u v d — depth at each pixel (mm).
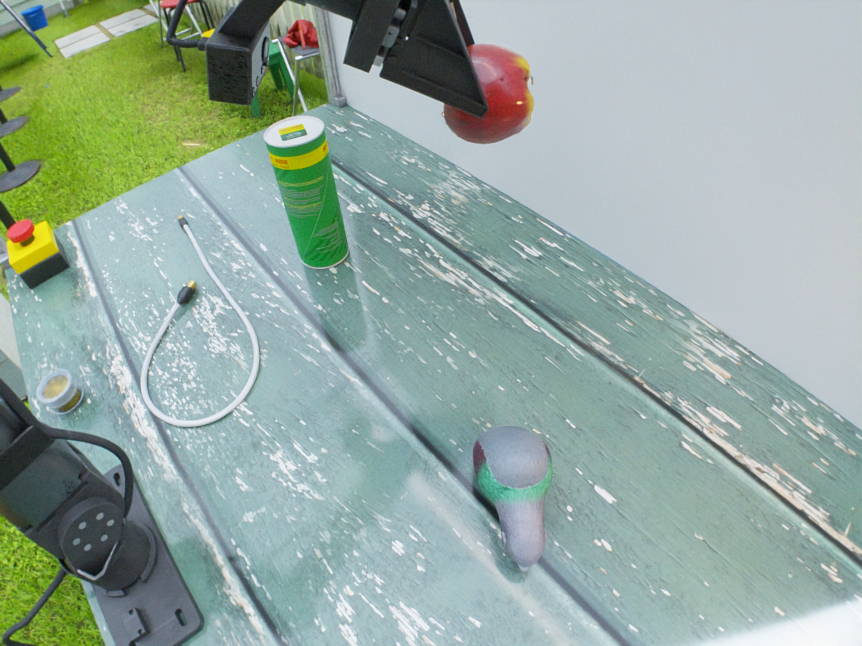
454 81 319
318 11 790
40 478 257
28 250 603
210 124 2451
